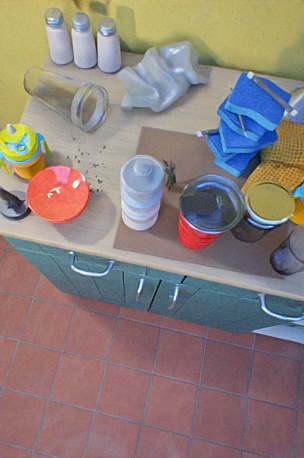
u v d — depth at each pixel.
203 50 0.795
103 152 0.741
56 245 0.683
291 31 0.714
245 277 0.648
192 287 0.816
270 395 1.372
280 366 1.406
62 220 0.619
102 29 0.711
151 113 0.771
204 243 0.604
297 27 0.705
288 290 0.639
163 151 0.735
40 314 1.487
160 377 1.399
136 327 1.463
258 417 1.347
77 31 0.726
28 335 1.460
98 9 0.761
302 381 1.387
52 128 0.762
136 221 0.639
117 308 1.490
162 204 0.695
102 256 0.682
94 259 0.778
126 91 0.791
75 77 0.806
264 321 1.008
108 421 1.351
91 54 0.780
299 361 1.413
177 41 0.789
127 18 0.765
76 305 1.499
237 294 0.779
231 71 0.805
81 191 0.642
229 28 0.733
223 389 1.382
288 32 0.717
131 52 0.846
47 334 1.460
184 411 1.358
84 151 0.742
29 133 0.638
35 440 1.333
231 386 1.385
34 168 0.691
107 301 1.386
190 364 1.413
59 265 0.930
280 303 0.766
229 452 1.311
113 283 0.997
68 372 1.410
